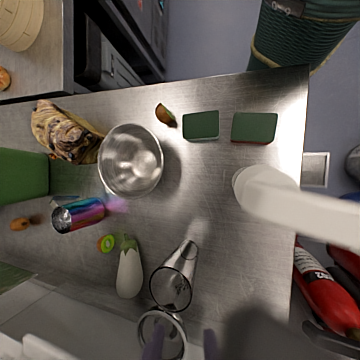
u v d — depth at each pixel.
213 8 1.220
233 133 0.345
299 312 0.469
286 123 0.341
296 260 0.558
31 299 0.477
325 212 0.089
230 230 0.388
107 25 0.914
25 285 0.530
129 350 0.354
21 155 0.488
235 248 0.386
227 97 0.375
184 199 0.420
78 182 0.531
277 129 0.347
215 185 0.394
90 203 0.466
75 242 0.549
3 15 0.463
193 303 0.427
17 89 0.585
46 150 0.571
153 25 1.082
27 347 0.146
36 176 0.531
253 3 1.136
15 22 0.487
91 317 0.428
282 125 0.344
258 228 0.368
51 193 0.574
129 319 0.420
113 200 0.491
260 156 0.360
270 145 0.352
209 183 0.398
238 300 0.390
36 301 0.471
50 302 0.469
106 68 0.751
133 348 0.359
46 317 0.423
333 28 0.370
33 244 0.618
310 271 0.486
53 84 0.528
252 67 0.664
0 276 0.281
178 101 0.412
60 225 0.437
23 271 0.295
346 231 0.086
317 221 0.090
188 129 0.375
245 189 0.125
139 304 0.451
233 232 0.386
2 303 0.459
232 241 0.388
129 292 0.400
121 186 0.426
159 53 1.191
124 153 0.449
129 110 0.458
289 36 0.447
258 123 0.329
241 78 0.364
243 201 0.124
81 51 0.880
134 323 0.416
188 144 0.409
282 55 0.515
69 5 0.522
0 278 0.276
